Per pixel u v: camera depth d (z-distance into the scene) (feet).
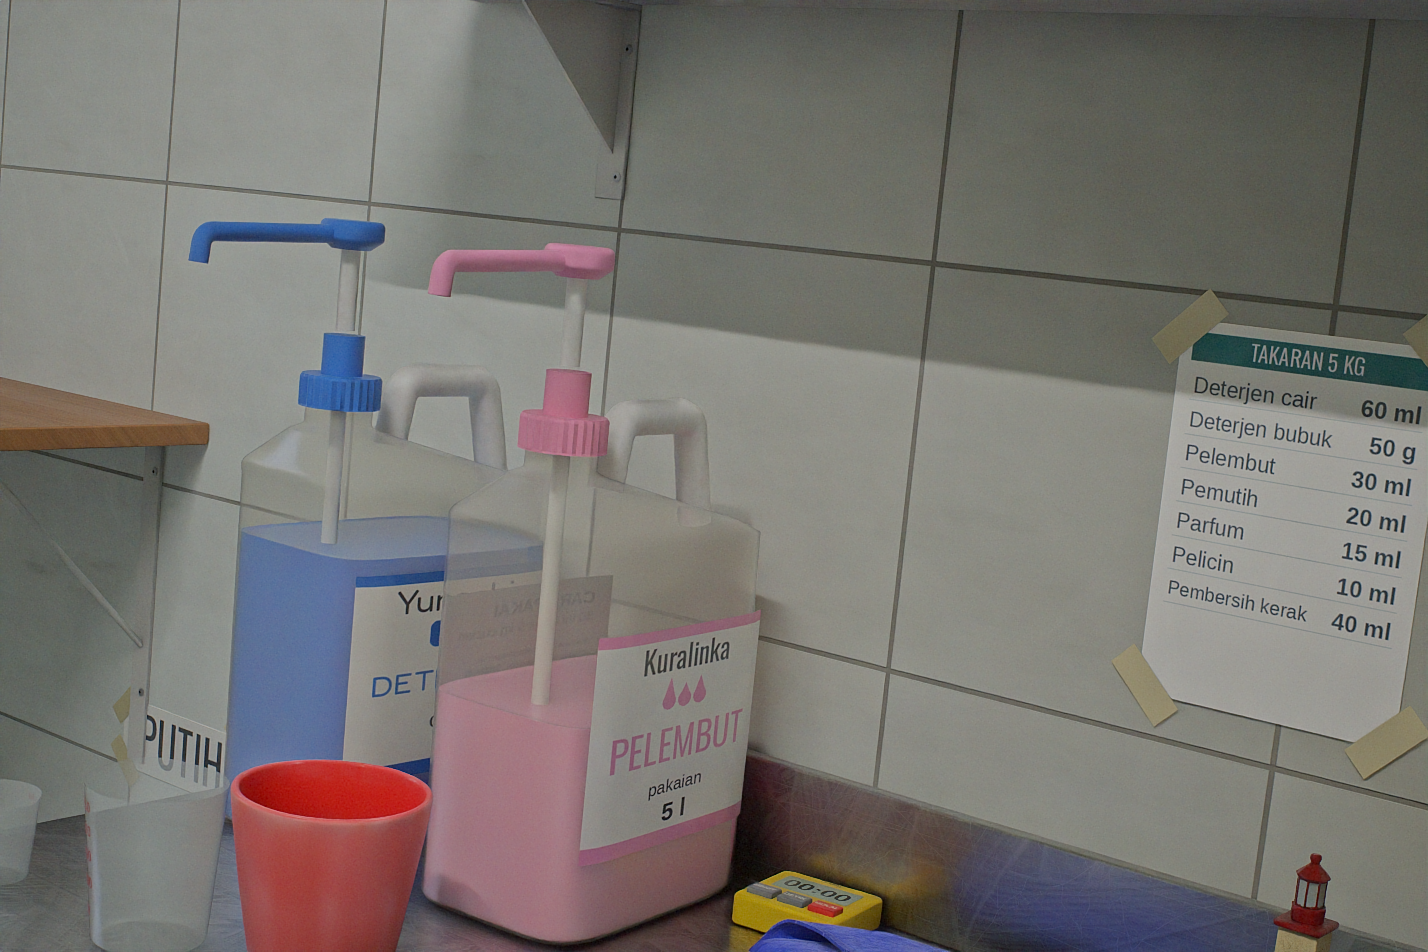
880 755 4.037
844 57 4.027
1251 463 3.520
